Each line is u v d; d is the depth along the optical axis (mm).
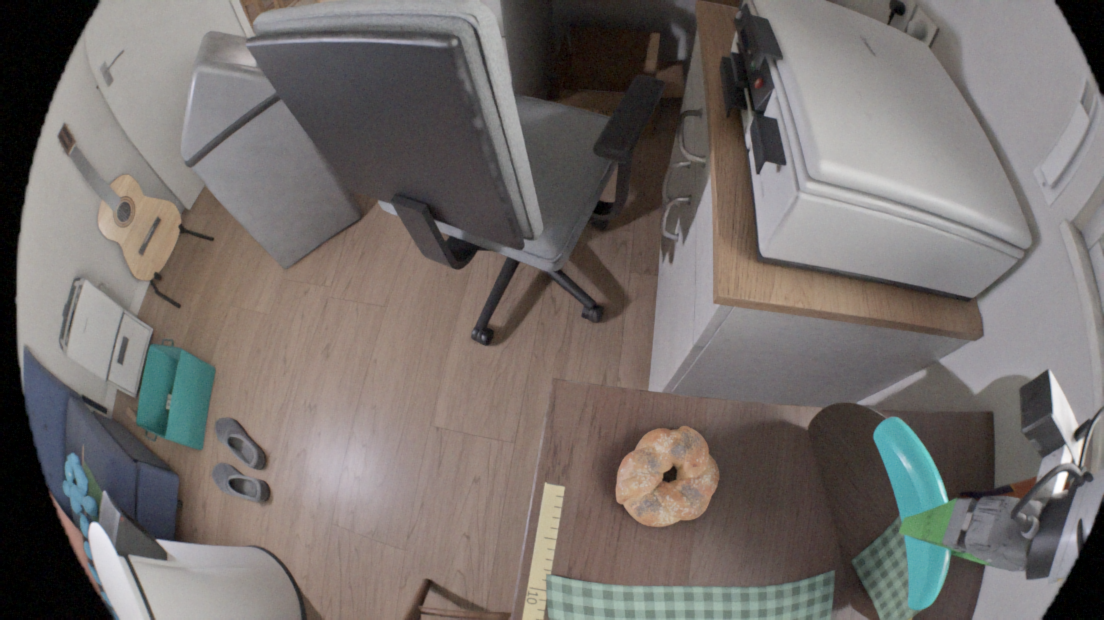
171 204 1199
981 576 262
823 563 316
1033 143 283
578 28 1405
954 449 350
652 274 1300
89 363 770
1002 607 184
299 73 425
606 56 1618
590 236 1363
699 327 573
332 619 836
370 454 1066
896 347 499
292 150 1021
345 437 1084
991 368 386
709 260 560
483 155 463
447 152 486
